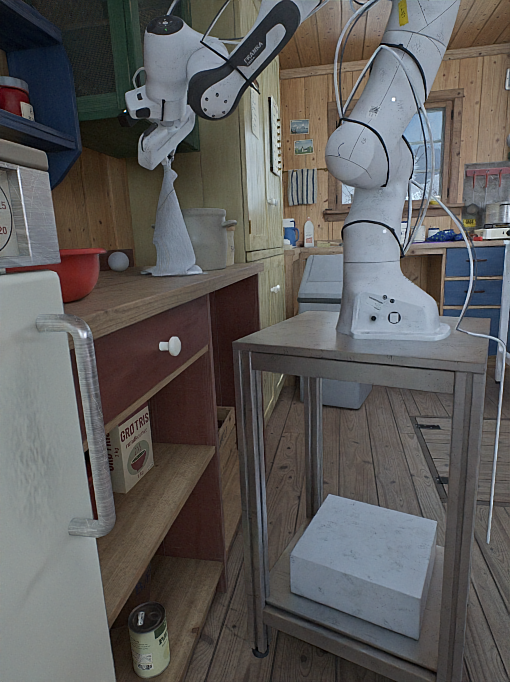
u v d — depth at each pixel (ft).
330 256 7.934
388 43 2.373
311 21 8.449
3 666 0.975
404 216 10.989
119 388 1.998
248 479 2.953
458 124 10.308
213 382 3.459
